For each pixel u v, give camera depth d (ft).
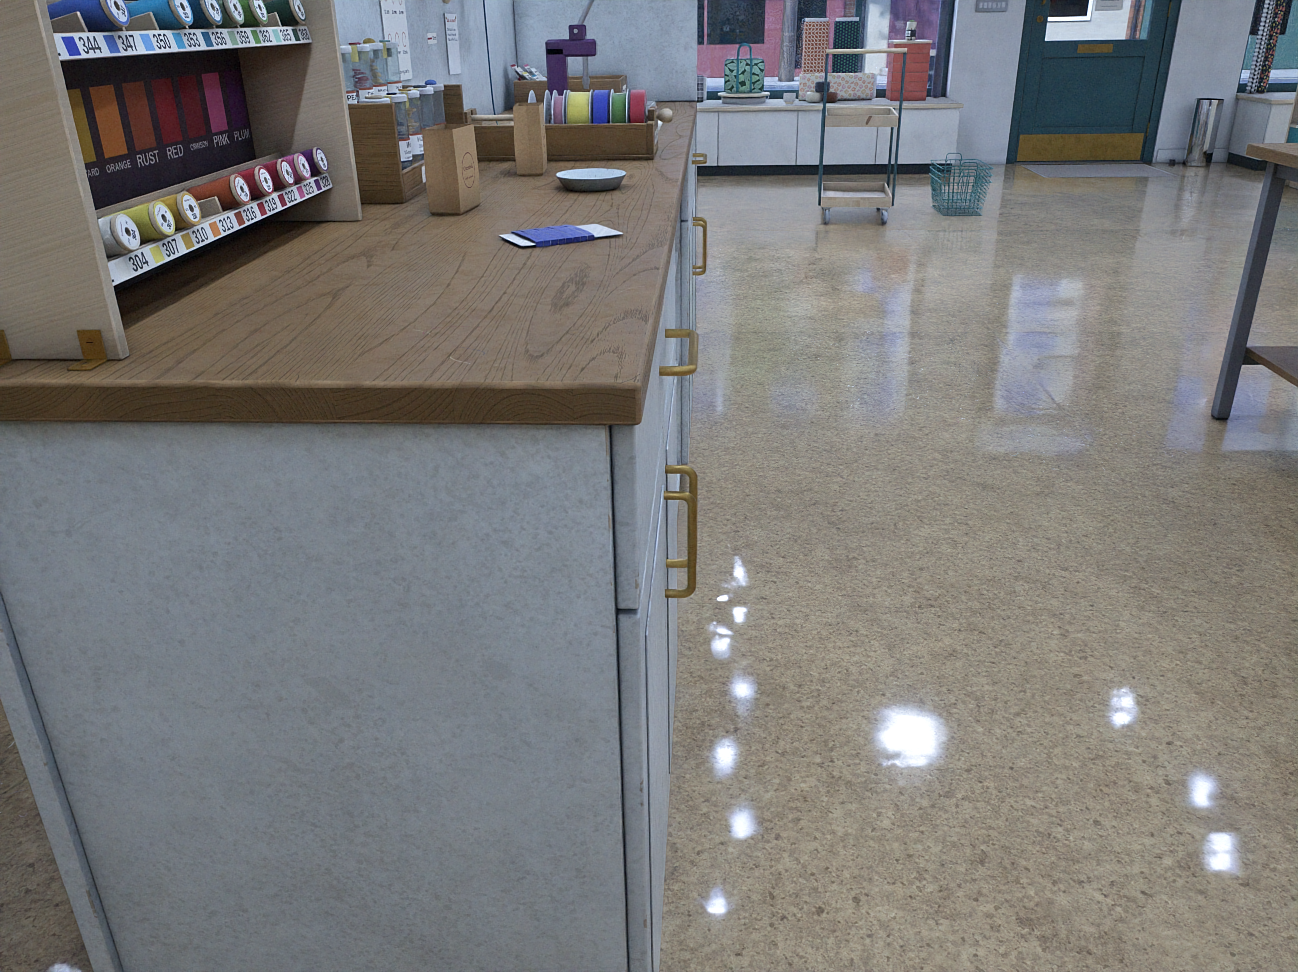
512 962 3.155
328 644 2.699
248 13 3.441
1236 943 4.446
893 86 25.493
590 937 3.089
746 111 25.009
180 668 2.762
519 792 2.870
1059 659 6.406
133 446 2.490
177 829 3.009
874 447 9.568
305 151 4.014
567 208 4.432
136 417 2.420
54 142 2.319
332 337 2.687
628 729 2.799
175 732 2.856
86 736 2.882
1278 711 5.898
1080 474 8.935
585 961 3.133
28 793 5.451
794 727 5.842
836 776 5.462
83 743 2.894
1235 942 4.451
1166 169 25.442
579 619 2.618
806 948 4.462
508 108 9.323
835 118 18.843
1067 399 10.649
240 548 2.592
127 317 2.907
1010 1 25.221
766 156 25.419
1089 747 5.640
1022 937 4.495
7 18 2.214
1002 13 25.343
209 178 3.548
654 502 3.297
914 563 7.549
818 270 16.158
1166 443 9.534
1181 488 8.641
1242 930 4.508
